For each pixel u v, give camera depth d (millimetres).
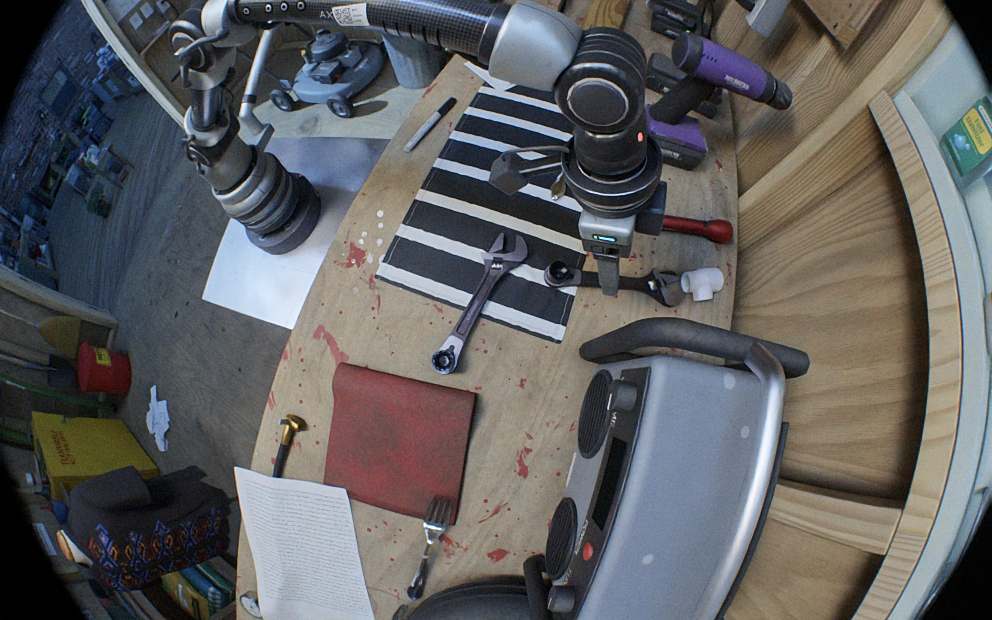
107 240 1392
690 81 334
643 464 196
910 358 138
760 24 350
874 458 145
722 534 177
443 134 482
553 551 280
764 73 271
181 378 1180
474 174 460
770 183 378
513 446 367
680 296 411
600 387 314
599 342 303
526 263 426
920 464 62
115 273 1317
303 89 1486
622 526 185
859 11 101
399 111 1607
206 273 1338
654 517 184
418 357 392
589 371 393
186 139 259
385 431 361
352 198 601
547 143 479
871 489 130
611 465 227
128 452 858
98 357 870
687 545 176
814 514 148
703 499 186
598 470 257
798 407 298
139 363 1171
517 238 423
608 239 225
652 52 574
